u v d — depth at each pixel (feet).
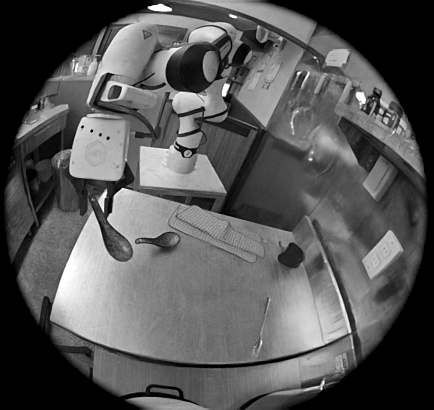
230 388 1.171
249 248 1.971
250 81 7.198
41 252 3.030
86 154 0.801
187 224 1.974
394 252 0.994
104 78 0.624
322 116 2.468
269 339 1.296
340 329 1.242
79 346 1.949
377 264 1.139
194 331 1.193
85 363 1.896
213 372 1.286
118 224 1.647
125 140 0.869
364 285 1.300
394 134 0.741
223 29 1.106
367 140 1.429
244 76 8.656
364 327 1.069
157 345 1.011
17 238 2.326
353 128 1.369
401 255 0.976
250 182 4.783
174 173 3.064
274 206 3.434
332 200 2.081
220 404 0.998
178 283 1.461
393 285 0.960
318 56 2.523
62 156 3.841
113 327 0.977
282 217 3.101
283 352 1.214
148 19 6.319
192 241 1.846
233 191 5.689
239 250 1.958
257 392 1.164
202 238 1.908
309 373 1.271
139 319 1.110
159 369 1.159
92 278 1.170
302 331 1.422
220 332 1.248
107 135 0.811
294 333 1.390
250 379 1.289
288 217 2.937
